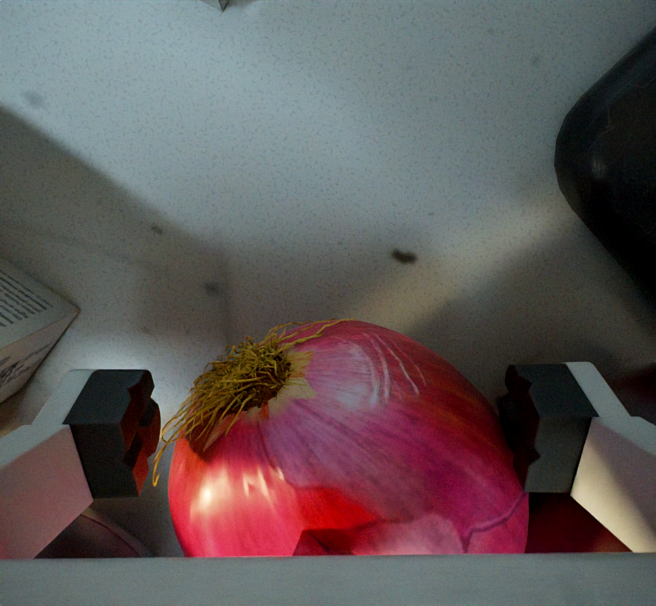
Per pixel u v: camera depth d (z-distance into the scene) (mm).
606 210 135
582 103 137
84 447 94
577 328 155
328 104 142
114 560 60
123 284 147
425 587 56
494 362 156
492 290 152
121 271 146
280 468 95
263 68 140
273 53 140
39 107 139
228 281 148
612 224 137
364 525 91
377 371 101
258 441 98
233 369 108
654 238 134
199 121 141
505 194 148
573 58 144
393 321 152
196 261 147
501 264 151
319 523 93
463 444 97
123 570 59
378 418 95
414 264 150
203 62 139
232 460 100
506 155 147
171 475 113
